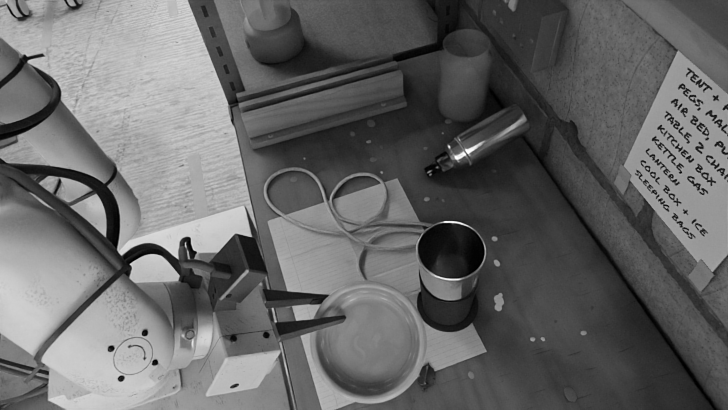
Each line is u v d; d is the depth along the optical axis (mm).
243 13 1134
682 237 555
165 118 2308
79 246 359
